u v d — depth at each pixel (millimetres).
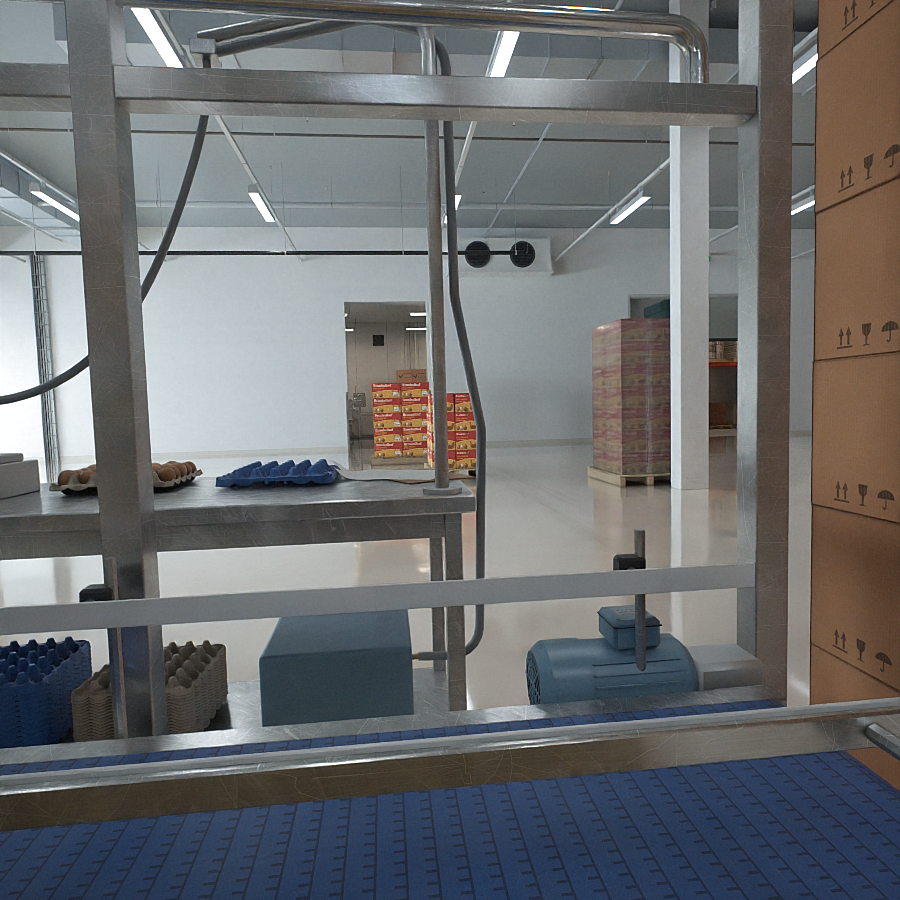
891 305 1161
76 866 505
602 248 16017
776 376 842
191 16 6536
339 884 478
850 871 476
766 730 379
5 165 10370
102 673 1529
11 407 14677
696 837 518
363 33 6740
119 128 740
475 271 15134
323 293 15308
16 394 1358
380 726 719
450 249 1332
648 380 7458
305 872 491
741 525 890
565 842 517
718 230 16332
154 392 15016
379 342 22072
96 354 743
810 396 16930
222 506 1266
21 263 14497
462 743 366
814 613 1403
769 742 380
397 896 465
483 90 779
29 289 14553
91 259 736
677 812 550
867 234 1213
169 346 14985
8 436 14712
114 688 715
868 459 1228
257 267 15093
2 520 1218
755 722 380
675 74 6842
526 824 540
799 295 16704
